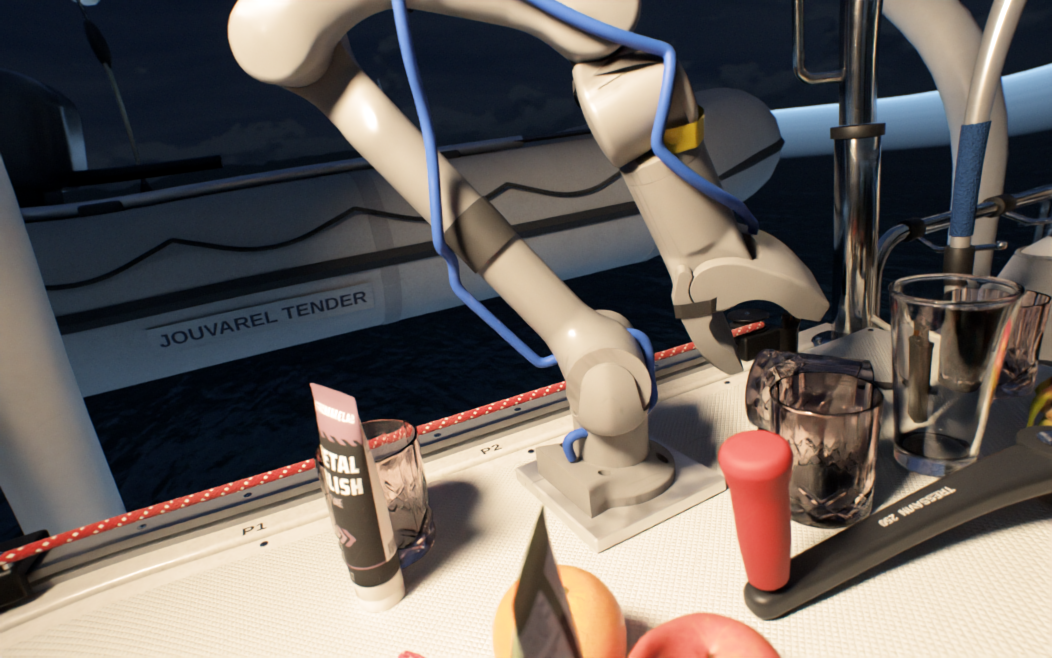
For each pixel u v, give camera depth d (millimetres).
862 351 747
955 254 776
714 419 632
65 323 1192
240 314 1350
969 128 732
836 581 372
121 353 1278
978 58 716
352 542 405
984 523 424
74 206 1336
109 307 1225
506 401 663
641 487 486
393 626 409
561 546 468
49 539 504
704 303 481
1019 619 353
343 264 1404
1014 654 335
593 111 415
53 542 504
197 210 1348
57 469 674
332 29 415
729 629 277
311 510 593
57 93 1699
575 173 1663
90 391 1332
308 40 410
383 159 445
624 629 325
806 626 359
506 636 313
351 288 1439
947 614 355
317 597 446
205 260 1302
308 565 485
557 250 1665
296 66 415
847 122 776
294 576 473
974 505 393
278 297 1378
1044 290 983
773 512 334
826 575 369
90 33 1693
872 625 353
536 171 1630
